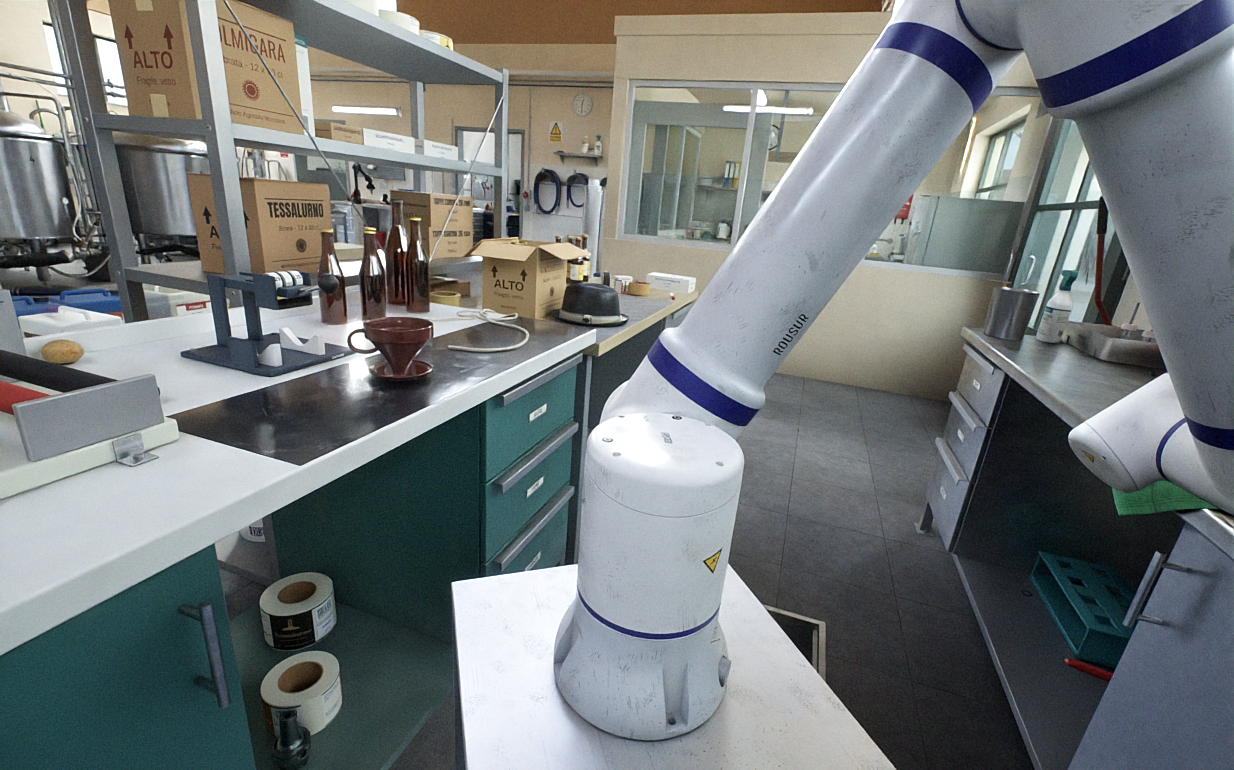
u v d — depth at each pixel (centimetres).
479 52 788.1
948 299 408.6
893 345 429.8
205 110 117.4
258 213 136.7
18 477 57.2
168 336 113.2
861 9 628.1
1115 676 94.9
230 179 122.6
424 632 137.1
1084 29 41.9
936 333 417.5
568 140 781.2
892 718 147.0
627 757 52.3
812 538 227.0
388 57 186.6
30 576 46.7
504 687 58.6
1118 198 48.6
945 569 214.2
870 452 318.7
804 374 458.6
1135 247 49.9
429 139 852.3
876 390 440.6
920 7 53.8
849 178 56.4
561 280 198.9
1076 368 161.1
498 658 62.2
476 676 59.6
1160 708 83.6
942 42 52.4
